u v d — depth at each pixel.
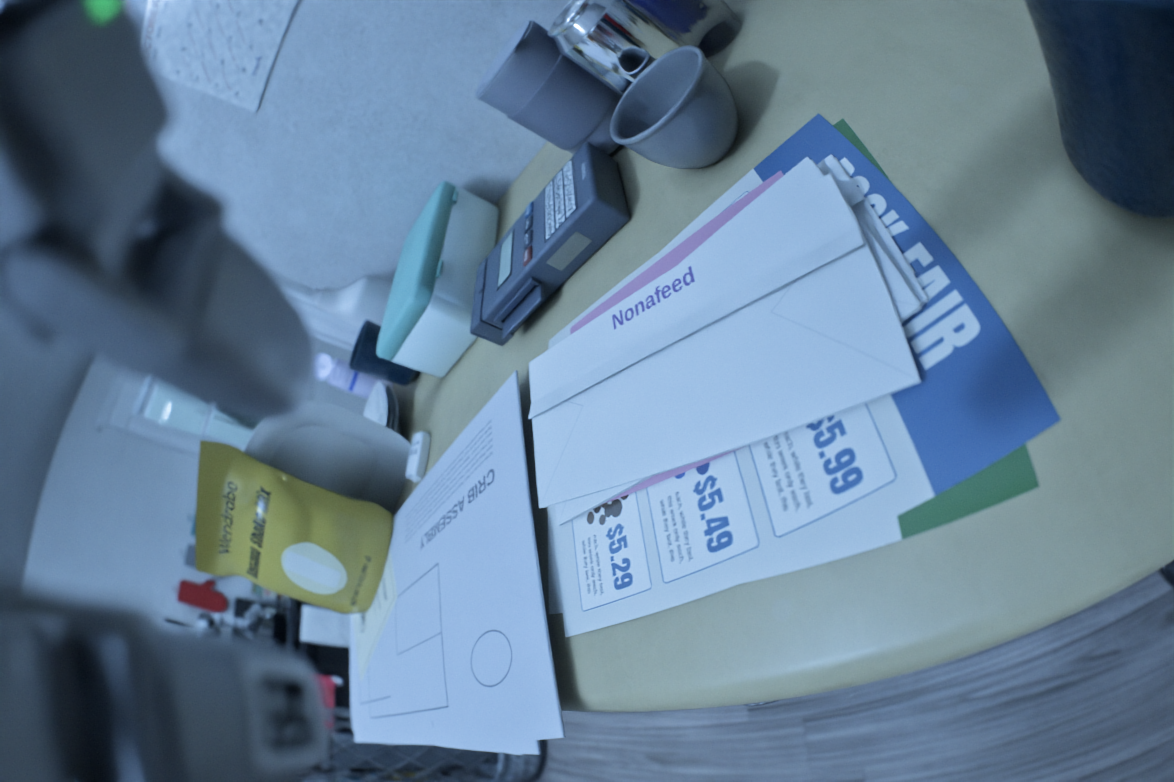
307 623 1.557
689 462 0.230
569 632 0.271
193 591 1.692
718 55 0.331
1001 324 0.135
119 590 1.405
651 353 0.254
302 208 0.607
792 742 0.885
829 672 0.152
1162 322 0.080
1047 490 0.109
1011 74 0.134
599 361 0.290
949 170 0.161
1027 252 0.129
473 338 0.528
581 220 0.350
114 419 1.694
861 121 0.206
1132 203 0.079
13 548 0.906
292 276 0.715
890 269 0.170
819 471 0.184
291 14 0.357
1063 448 0.107
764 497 0.201
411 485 0.579
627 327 0.276
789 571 0.181
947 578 0.129
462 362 0.550
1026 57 0.126
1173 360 0.075
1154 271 0.082
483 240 0.572
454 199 0.562
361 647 0.546
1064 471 0.105
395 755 1.193
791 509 0.189
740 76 0.300
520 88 0.336
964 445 0.138
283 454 0.496
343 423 0.513
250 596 1.938
